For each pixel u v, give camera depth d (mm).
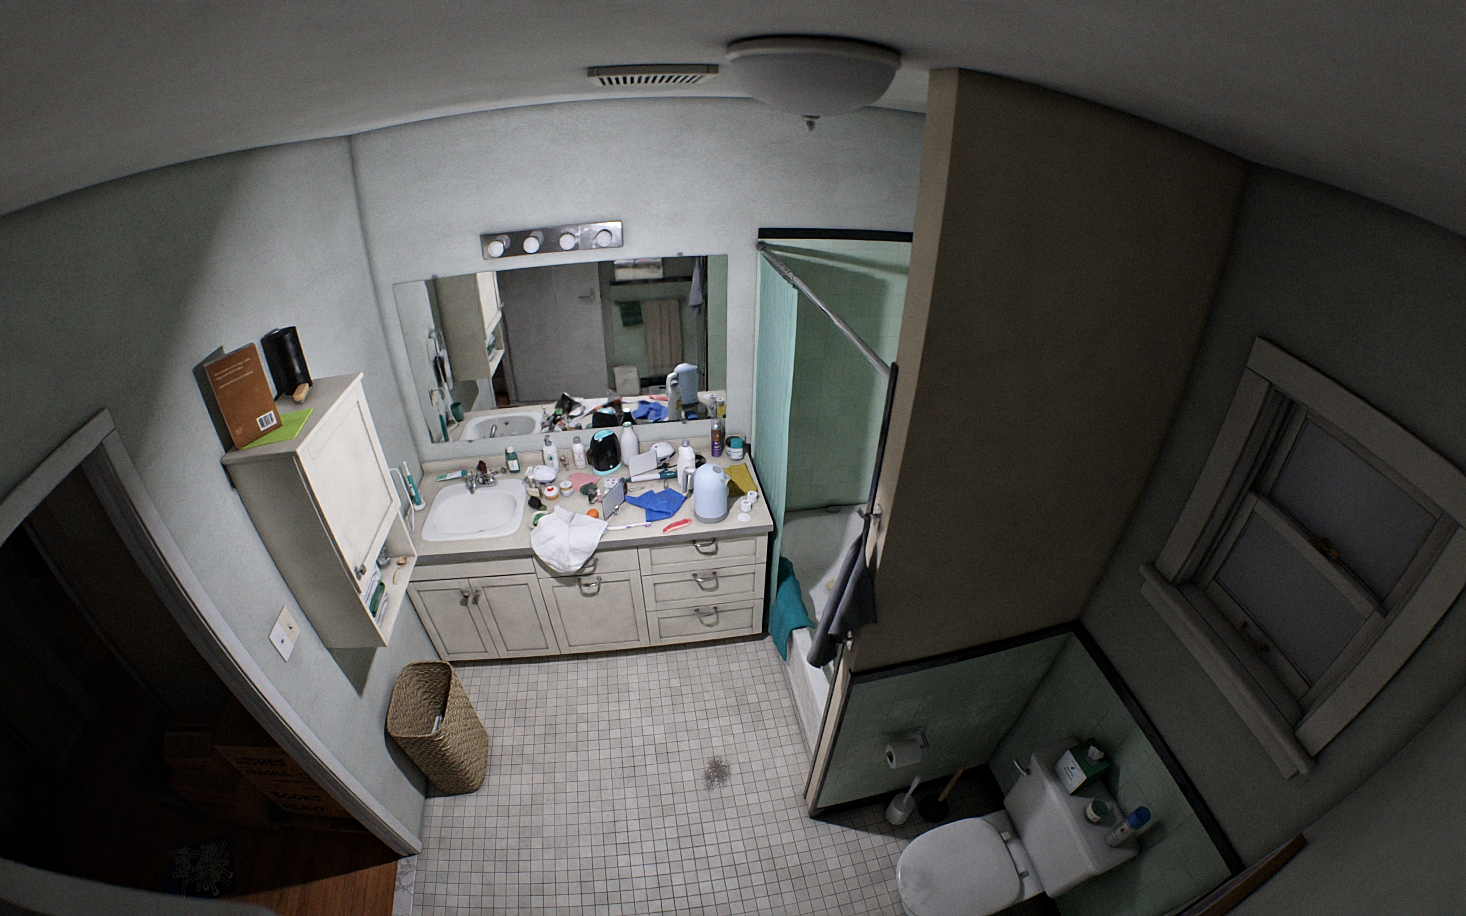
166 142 540
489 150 1952
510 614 2498
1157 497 1327
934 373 1033
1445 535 554
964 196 848
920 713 1759
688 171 2176
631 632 2707
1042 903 1708
